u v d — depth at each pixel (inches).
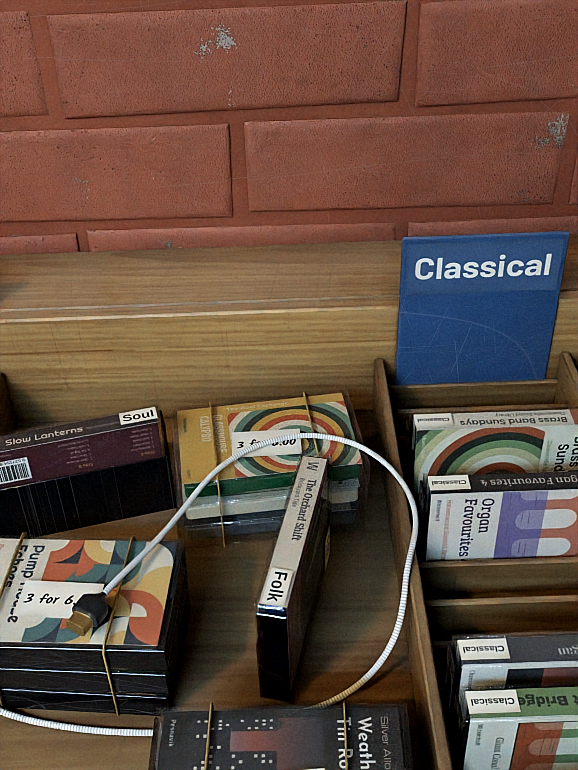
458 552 20.49
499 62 23.61
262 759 15.73
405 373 24.91
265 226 26.42
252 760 15.72
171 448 24.86
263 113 24.46
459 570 20.32
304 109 24.42
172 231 26.38
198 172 25.26
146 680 17.99
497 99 24.21
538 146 25.05
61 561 19.28
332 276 24.95
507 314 23.83
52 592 18.52
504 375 25.01
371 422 25.43
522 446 21.34
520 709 15.47
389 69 23.66
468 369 24.87
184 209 25.92
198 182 25.44
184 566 19.56
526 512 19.78
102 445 21.48
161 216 26.04
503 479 19.68
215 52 23.32
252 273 25.19
